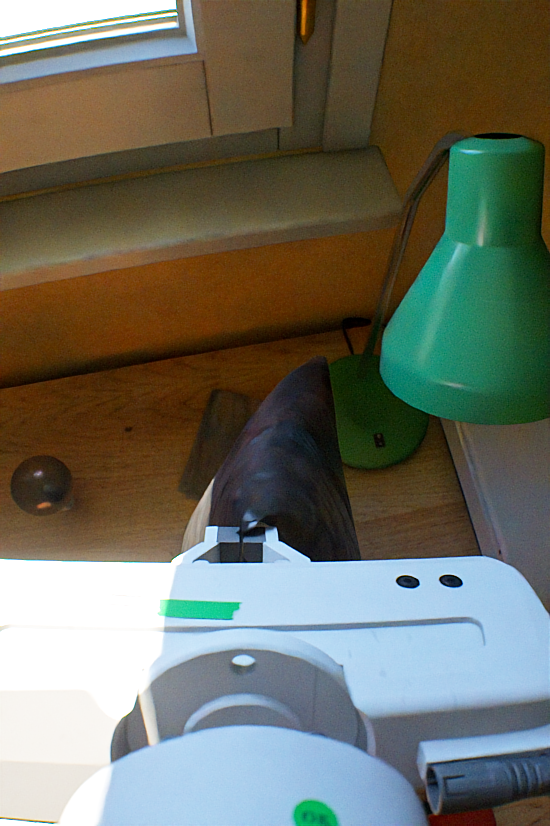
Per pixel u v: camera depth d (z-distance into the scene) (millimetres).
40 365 691
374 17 348
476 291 283
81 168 429
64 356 684
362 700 132
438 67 403
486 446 591
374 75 393
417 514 631
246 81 368
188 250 430
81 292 575
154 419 671
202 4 310
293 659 134
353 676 140
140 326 659
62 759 127
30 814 132
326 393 398
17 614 159
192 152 439
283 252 585
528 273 278
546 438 596
